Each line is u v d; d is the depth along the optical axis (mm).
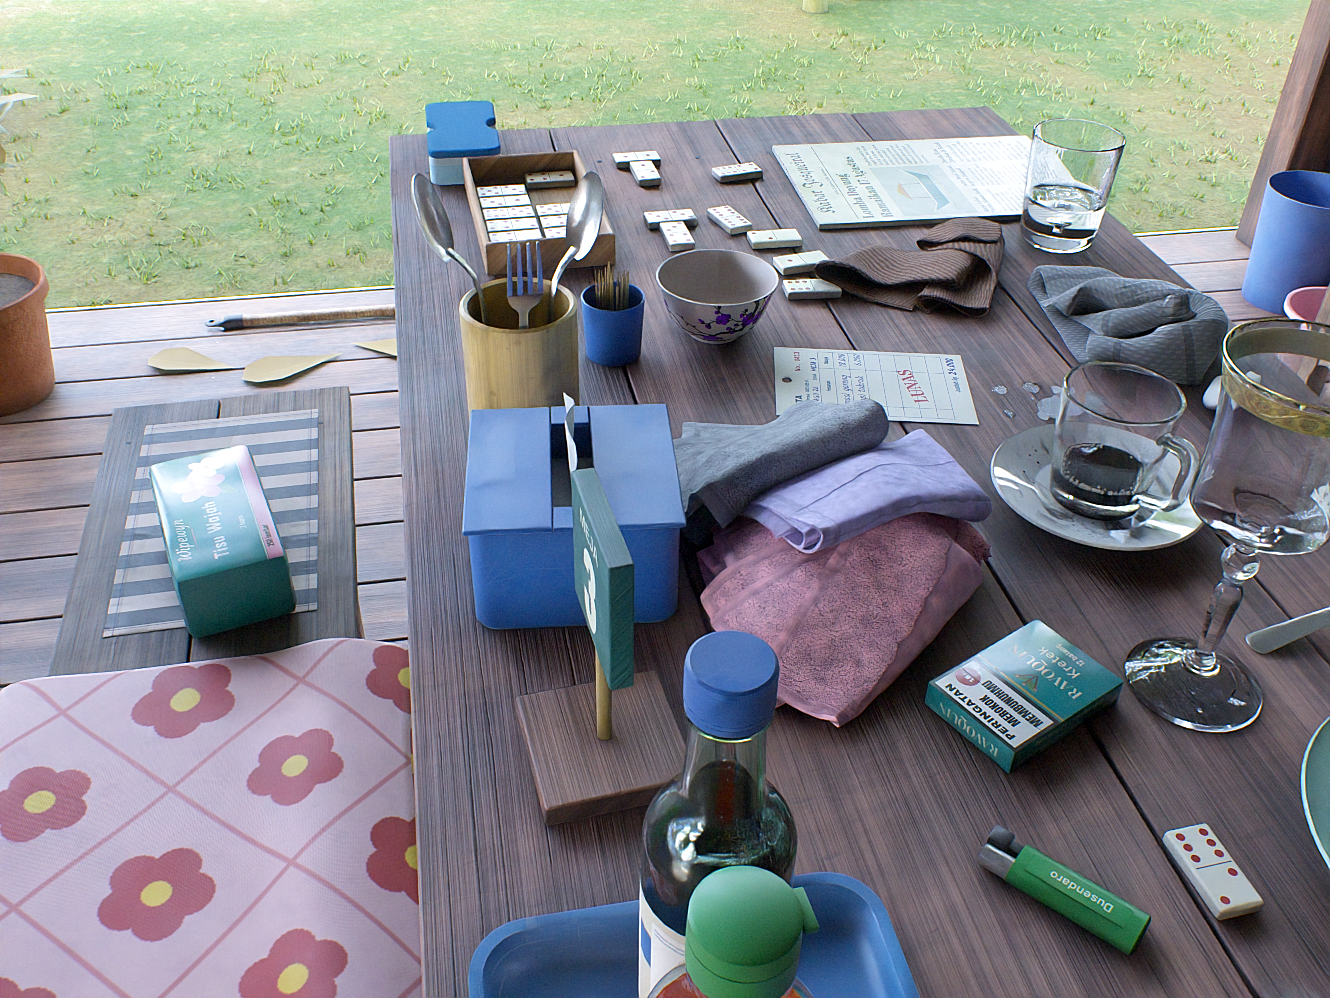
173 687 1088
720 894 348
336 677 1092
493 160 1228
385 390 2306
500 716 673
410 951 897
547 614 718
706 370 968
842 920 567
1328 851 584
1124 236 1181
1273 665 718
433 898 581
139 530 1265
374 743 1043
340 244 2788
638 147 1335
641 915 475
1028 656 694
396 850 963
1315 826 595
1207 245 2883
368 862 944
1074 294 1001
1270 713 687
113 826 968
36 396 2229
